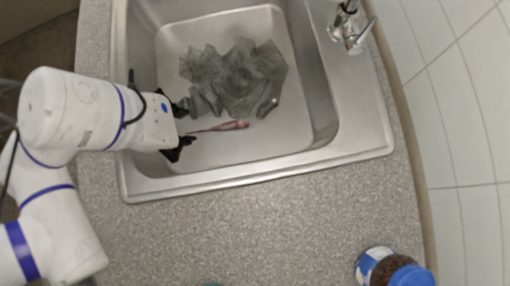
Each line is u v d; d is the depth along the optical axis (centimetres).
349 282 48.0
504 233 29.1
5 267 24.8
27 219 30.7
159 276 48.4
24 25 141.6
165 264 48.8
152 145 47.8
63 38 157.2
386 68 60.6
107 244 49.3
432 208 49.1
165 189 50.9
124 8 57.6
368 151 51.8
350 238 49.5
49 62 154.5
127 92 40.8
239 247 49.4
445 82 39.6
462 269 39.2
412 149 56.0
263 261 48.9
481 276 33.8
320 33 55.9
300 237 49.6
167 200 50.8
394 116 53.2
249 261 49.0
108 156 52.2
